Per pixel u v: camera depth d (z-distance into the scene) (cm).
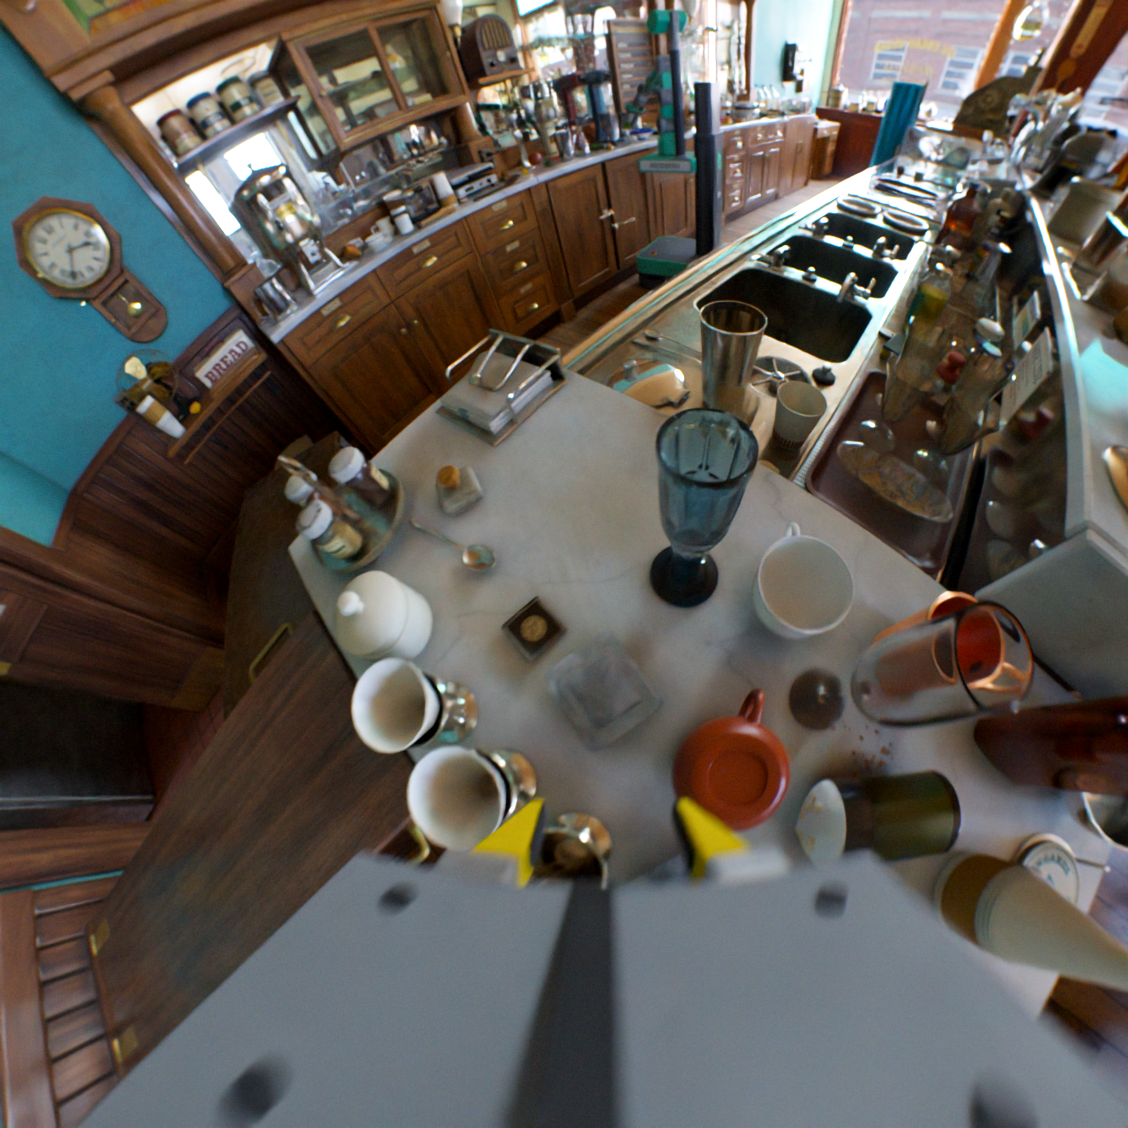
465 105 110.5
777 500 38.9
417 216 126.2
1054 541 20.2
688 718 31.7
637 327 73.5
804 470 52.8
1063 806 17.2
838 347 83.1
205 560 169.1
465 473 46.0
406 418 178.9
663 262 190.4
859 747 26.9
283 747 37.5
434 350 166.3
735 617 34.7
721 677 32.7
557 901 5.9
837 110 251.5
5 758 66.6
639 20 115.6
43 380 67.2
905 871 20.5
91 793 94.7
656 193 187.5
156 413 94.2
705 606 35.8
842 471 51.0
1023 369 36.6
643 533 40.4
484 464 49.3
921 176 111.8
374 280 123.1
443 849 105.8
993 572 28.8
